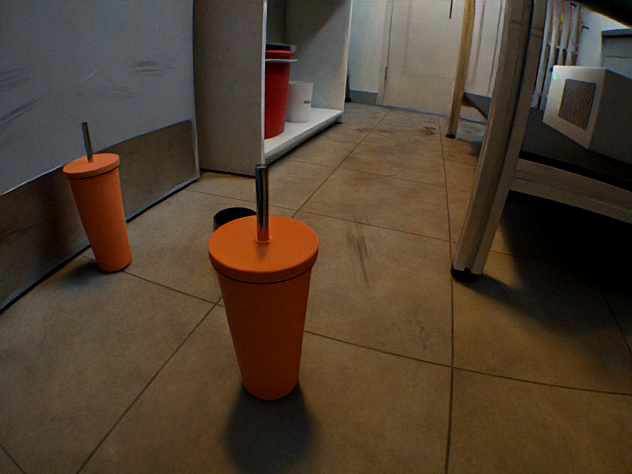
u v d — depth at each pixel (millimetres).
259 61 739
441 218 757
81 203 429
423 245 645
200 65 785
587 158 465
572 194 417
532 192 439
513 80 380
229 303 269
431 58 2096
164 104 670
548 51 1735
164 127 689
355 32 2152
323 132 1430
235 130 848
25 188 401
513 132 412
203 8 705
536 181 440
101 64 478
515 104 402
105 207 448
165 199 761
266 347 286
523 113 395
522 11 330
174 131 725
